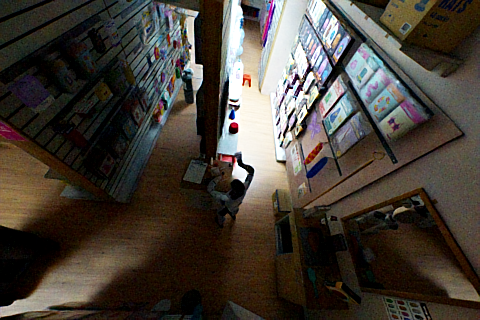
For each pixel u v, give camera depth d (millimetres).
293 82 3076
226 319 1584
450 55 938
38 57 1217
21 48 1116
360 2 1377
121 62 2008
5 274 1654
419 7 840
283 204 2542
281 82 3747
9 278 1700
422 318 960
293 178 2884
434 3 774
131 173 2557
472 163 844
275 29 3411
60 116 1428
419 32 864
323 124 2171
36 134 1266
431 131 1015
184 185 1858
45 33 1244
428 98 1052
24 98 1084
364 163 1469
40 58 1230
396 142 1216
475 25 824
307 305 1425
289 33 3413
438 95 1017
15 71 1099
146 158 2798
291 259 1833
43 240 1848
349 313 1454
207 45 1062
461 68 929
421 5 831
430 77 1070
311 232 1747
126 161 2482
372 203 1365
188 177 1914
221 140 2340
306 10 2825
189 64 4656
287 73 3521
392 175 1233
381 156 1318
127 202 2408
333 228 1780
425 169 1036
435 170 987
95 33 1558
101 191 2044
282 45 3599
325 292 1497
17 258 1636
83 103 1557
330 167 1927
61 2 1327
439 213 946
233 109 2480
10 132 1159
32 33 1166
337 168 1803
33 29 1179
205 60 1139
